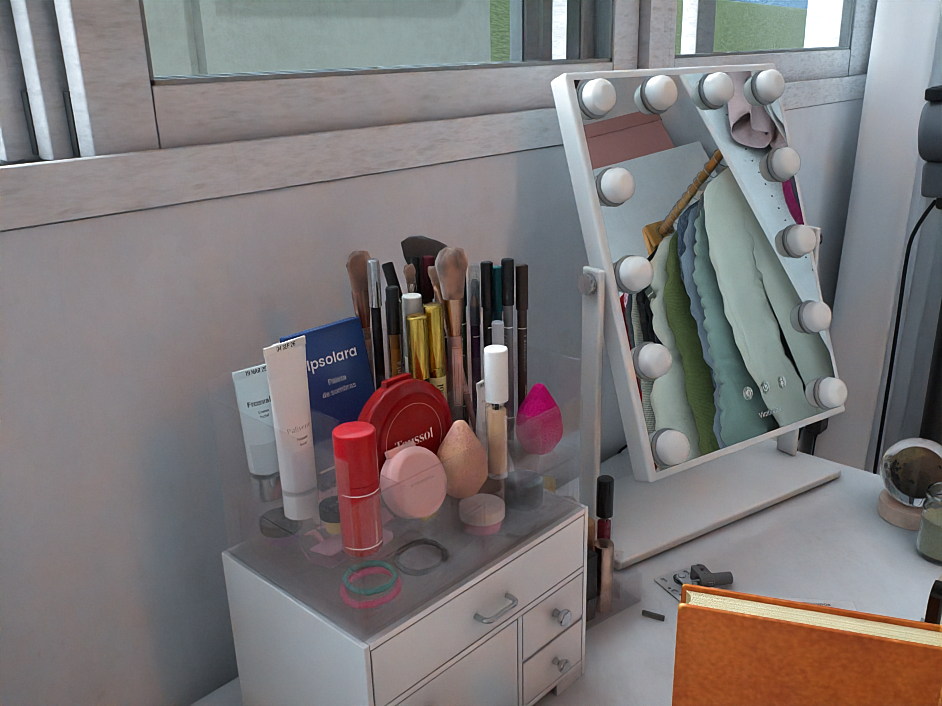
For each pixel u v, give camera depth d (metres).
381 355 0.676
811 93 1.448
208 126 0.694
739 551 0.952
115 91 0.634
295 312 0.779
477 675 0.653
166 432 0.711
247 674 0.691
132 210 0.646
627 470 1.137
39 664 0.673
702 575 0.882
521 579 0.669
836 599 0.867
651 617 0.845
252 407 0.609
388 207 0.833
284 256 0.758
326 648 0.589
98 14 0.614
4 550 0.635
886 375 1.755
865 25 1.680
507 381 0.632
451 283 0.650
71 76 0.625
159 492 0.718
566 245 1.052
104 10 0.617
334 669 0.589
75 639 0.691
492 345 0.632
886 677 0.479
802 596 0.873
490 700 0.673
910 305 1.805
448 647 0.620
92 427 0.664
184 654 0.770
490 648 0.658
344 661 0.577
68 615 0.682
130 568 0.713
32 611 0.660
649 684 0.759
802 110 1.447
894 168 1.520
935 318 1.905
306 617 0.597
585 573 0.738
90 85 0.621
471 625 0.634
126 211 0.643
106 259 0.644
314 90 0.760
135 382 0.681
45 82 0.632
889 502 1.004
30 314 0.613
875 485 1.084
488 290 0.683
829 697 0.494
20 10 0.618
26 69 0.637
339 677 0.587
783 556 0.941
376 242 0.831
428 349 0.655
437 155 0.859
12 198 0.584
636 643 0.811
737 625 0.498
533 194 0.986
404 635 0.581
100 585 0.697
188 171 0.671
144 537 0.716
